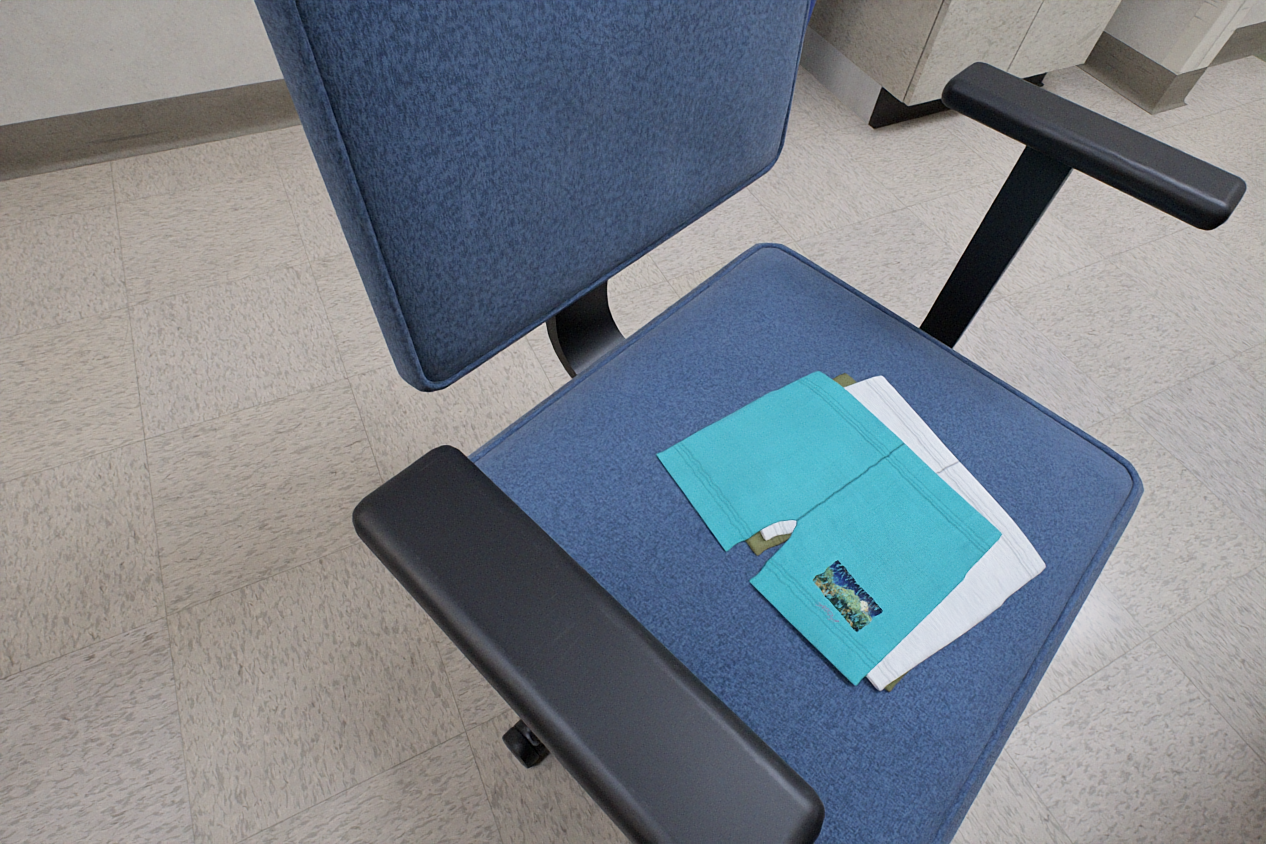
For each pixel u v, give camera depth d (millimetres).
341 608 945
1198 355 1352
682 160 548
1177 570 1072
